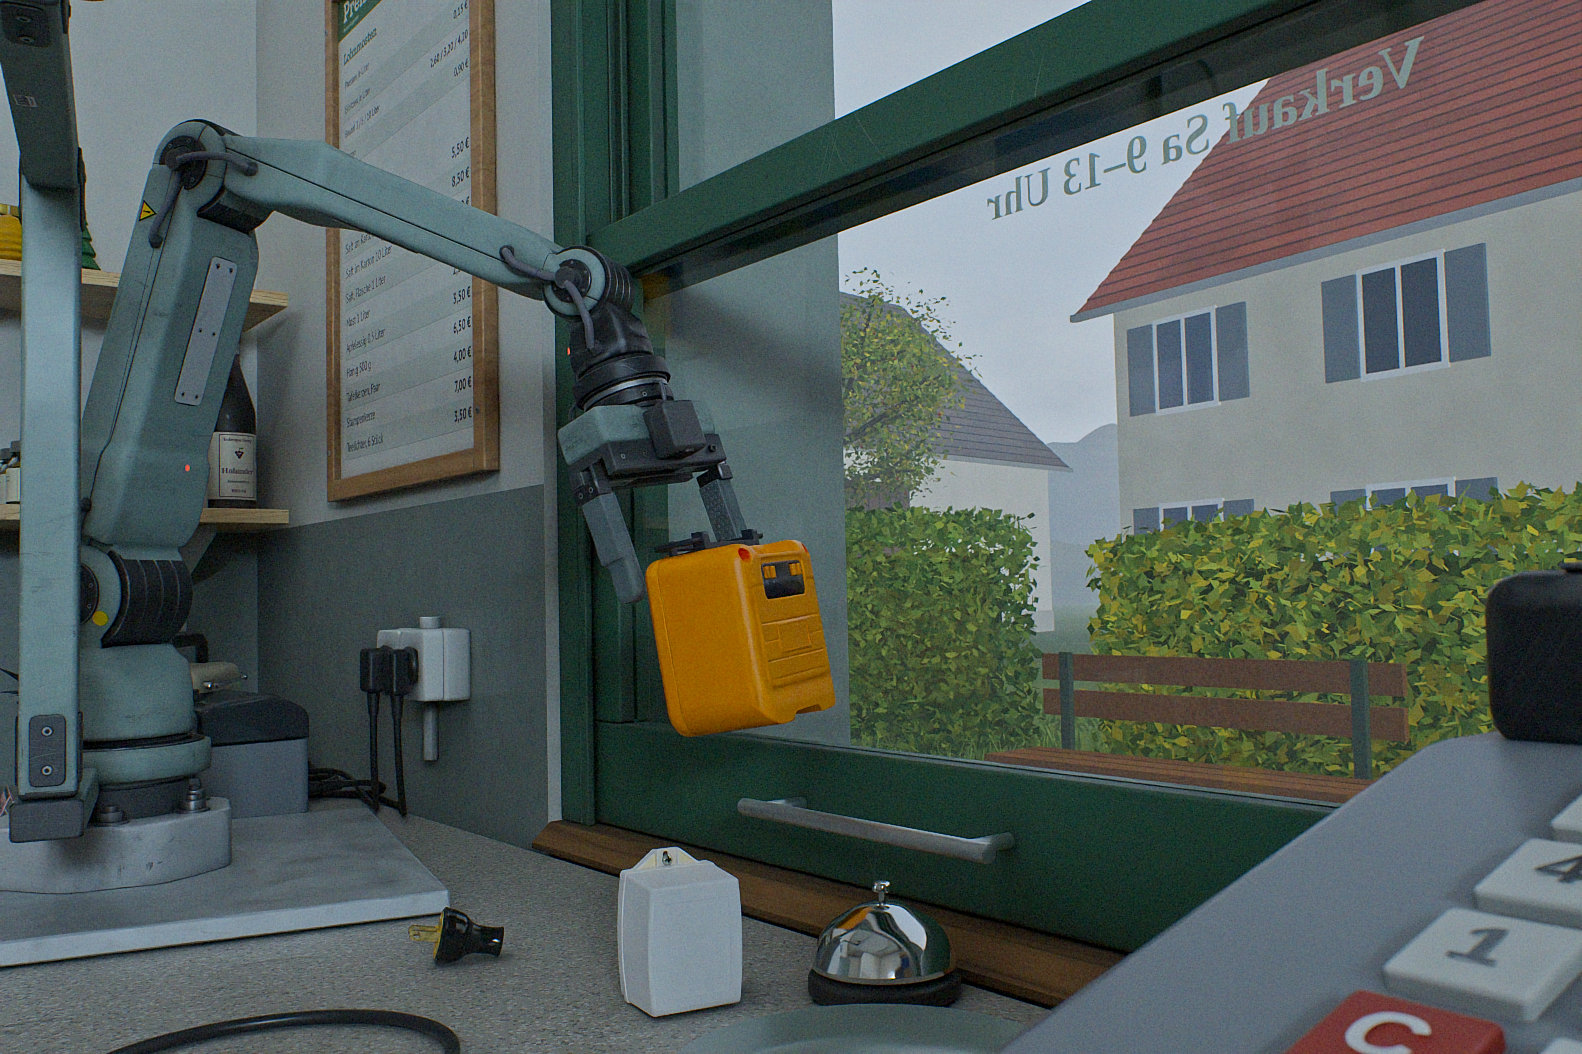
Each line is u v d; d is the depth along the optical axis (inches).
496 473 51.23
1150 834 27.93
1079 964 28.15
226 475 71.16
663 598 34.12
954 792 32.55
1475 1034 6.71
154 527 41.32
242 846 44.80
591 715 46.47
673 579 33.96
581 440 35.23
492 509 51.48
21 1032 27.76
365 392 61.71
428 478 54.71
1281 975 7.98
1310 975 7.90
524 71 49.76
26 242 32.76
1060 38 30.18
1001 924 31.39
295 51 71.80
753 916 37.56
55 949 33.10
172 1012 28.90
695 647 33.72
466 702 53.16
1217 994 7.94
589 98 48.31
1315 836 9.75
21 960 32.77
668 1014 27.64
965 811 32.25
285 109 73.08
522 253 36.77
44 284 32.87
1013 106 31.32
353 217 38.37
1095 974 27.68
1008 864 31.11
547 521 48.09
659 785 43.30
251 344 76.63
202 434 42.37
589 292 36.40
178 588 41.98
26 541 32.40
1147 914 27.97
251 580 75.93
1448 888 8.52
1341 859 9.29
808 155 37.49
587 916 36.74
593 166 48.26
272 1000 29.60
